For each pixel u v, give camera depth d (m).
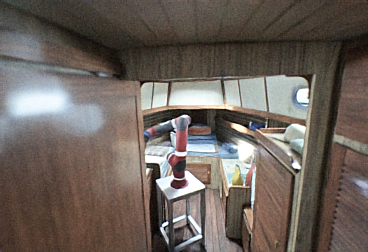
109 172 0.511
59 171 0.332
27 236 0.271
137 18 0.439
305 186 0.750
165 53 0.722
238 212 1.879
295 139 0.977
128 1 0.353
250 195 1.821
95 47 0.612
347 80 0.589
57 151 0.327
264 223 1.181
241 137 2.811
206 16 0.436
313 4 0.376
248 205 1.832
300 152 0.876
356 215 0.565
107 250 0.499
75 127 0.374
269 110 1.638
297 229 0.794
